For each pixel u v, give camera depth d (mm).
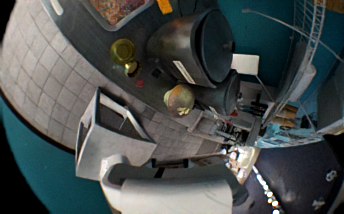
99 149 268
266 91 619
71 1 72
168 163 1797
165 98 357
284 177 1310
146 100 322
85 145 217
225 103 362
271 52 502
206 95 370
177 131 1861
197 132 643
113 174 71
